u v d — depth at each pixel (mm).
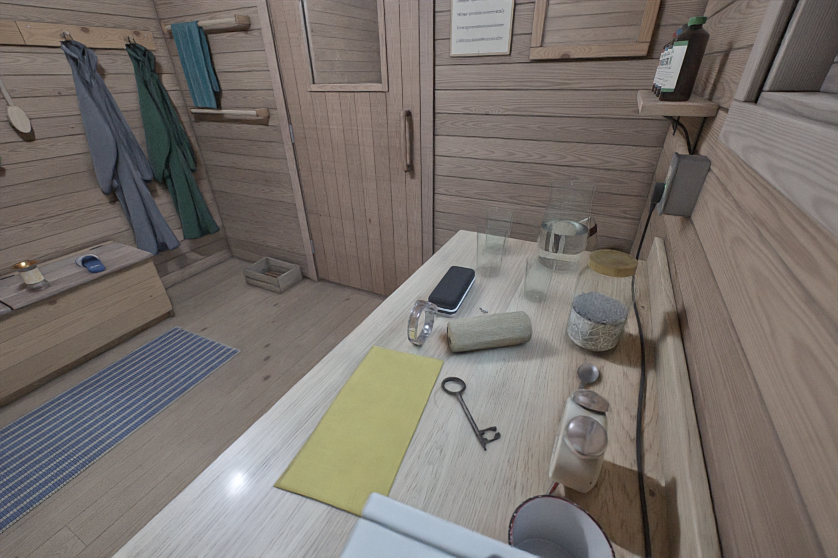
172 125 2274
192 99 2246
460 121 1636
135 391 1720
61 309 1744
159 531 405
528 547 383
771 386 308
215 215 2782
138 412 1611
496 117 1559
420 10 1490
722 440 369
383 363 628
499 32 1404
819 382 253
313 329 2124
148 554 385
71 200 2004
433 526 208
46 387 1761
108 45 1987
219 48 2071
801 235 318
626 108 1337
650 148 1359
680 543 357
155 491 1307
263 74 2014
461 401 548
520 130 1538
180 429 1536
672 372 511
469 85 1549
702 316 510
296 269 2557
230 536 399
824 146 284
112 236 2212
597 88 1350
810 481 239
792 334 296
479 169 1698
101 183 2042
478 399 559
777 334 318
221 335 2091
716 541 325
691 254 637
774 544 258
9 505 1268
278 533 401
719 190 570
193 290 2540
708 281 520
